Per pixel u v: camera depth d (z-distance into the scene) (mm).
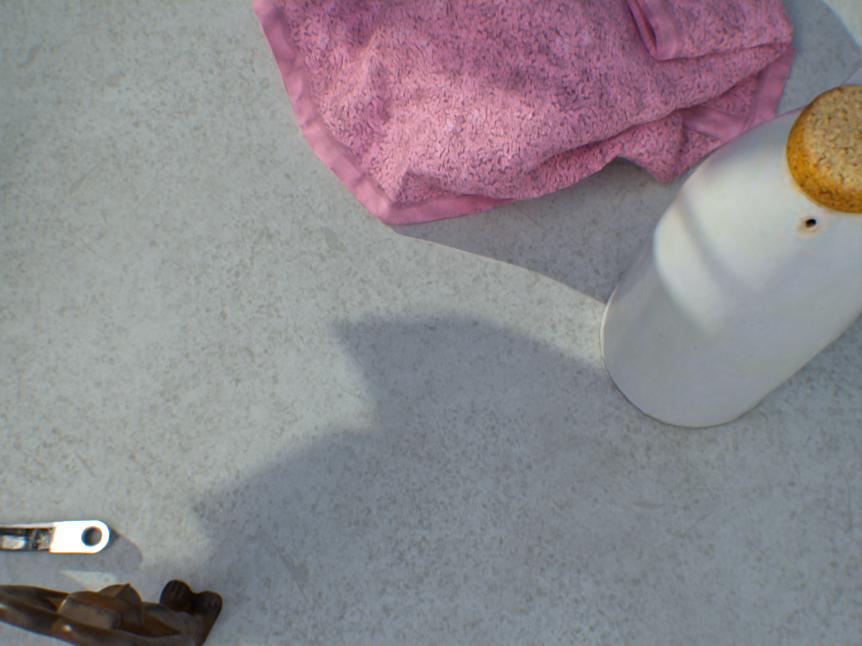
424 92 449
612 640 412
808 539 423
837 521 425
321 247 462
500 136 422
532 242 462
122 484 431
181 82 486
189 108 482
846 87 264
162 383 444
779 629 413
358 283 456
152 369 446
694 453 434
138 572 421
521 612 415
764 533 424
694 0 450
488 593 418
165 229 464
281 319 452
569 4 412
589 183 470
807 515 426
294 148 476
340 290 456
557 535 424
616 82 421
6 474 433
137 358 447
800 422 437
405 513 427
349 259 460
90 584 420
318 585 419
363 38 484
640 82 429
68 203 468
